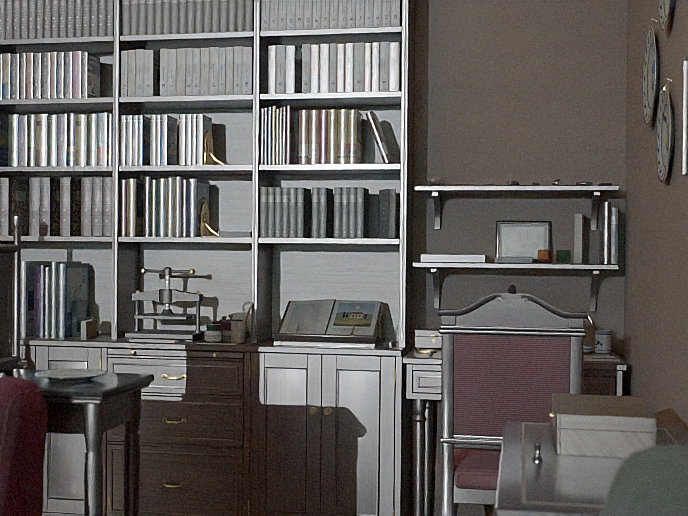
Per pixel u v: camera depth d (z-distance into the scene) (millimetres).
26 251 4266
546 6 3866
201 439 3771
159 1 3913
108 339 3924
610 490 1381
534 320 2961
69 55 3985
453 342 3017
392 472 3638
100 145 3964
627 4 3809
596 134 3834
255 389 3734
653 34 2866
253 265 3830
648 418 1978
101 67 4195
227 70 3861
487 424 3031
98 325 4206
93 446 2145
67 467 3882
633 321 3492
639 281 3330
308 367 3695
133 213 3940
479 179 3920
